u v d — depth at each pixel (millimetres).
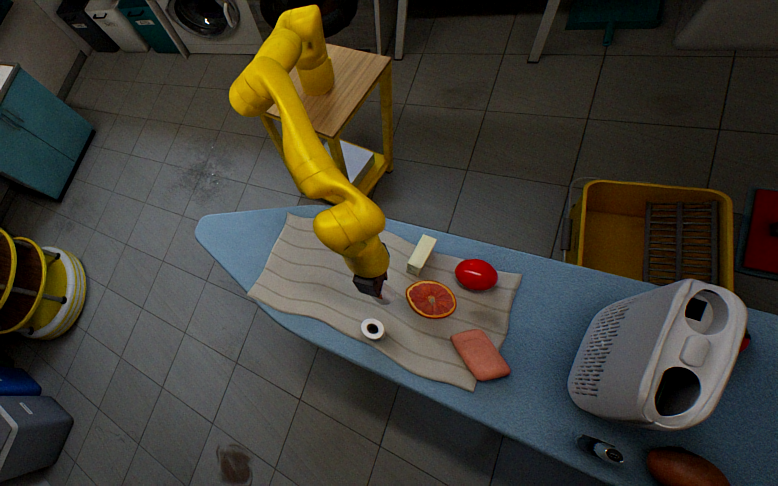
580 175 1462
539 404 737
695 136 1343
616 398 558
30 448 1958
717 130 1321
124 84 3111
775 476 585
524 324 789
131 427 2015
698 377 486
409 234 954
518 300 807
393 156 1837
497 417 760
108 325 2327
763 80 1309
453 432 1383
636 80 1480
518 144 1599
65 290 2350
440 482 1354
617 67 1525
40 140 2622
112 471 1981
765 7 1221
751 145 1269
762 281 1159
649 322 548
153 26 2685
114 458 2001
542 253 1437
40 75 3228
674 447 617
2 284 1960
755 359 632
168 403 1960
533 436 726
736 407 625
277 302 1056
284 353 1767
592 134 1489
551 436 715
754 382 625
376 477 1446
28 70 3133
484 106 1716
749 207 1214
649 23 1500
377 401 1528
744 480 597
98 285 2481
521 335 785
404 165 1797
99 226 2671
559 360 745
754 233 1182
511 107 1661
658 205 1248
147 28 2743
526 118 1618
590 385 636
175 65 2878
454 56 1862
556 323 766
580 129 1513
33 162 2622
